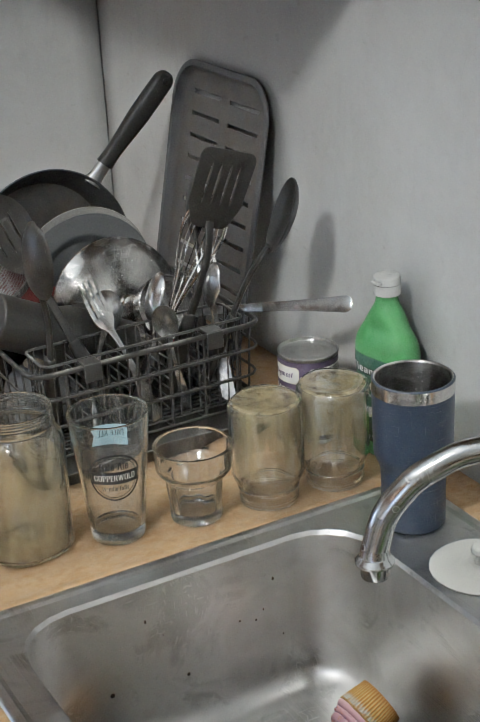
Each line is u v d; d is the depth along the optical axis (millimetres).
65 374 1630
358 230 1721
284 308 1725
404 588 1467
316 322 1868
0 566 1505
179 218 2065
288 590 1547
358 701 1458
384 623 1515
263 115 1822
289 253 1888
